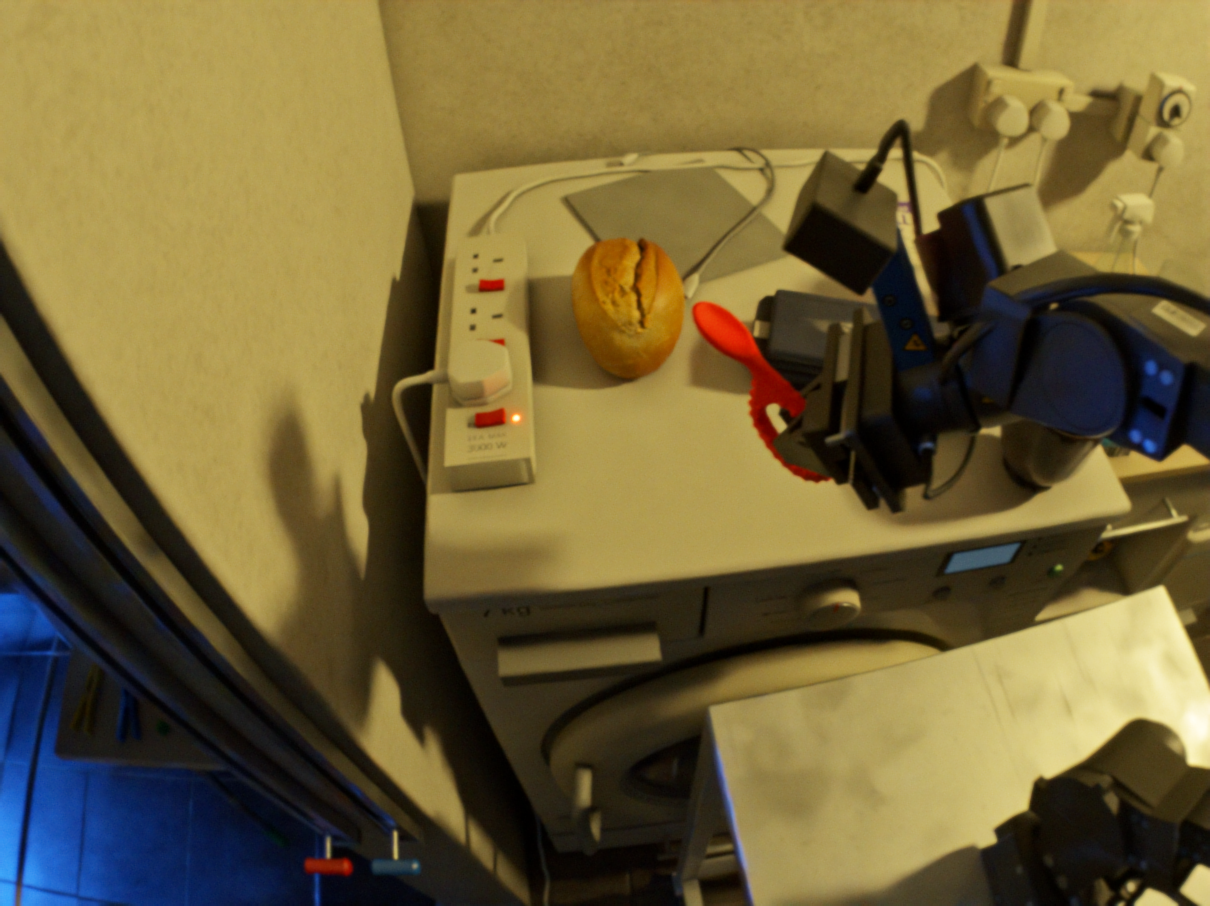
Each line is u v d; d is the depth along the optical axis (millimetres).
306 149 533
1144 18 812
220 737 488
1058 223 1106
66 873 1243
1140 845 350
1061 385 318
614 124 936
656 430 662
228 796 1078
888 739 582
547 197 880
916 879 510
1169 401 273
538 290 777
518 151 950
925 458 408
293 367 497
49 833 1295
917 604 695
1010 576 682
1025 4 815
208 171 364
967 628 769
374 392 713
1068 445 539
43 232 218
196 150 347
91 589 358
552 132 935
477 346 640
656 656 633
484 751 1085
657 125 943
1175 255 1166
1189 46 839
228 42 376
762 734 591
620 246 689
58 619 347
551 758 849
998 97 889
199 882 1276
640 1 809
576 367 709
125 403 281
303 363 518
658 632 668
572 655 635
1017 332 322
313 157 551
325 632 508
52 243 225
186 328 341
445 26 803
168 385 321
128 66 268
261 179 443
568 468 640
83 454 274
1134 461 868
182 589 352
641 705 734
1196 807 331
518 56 848
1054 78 874
